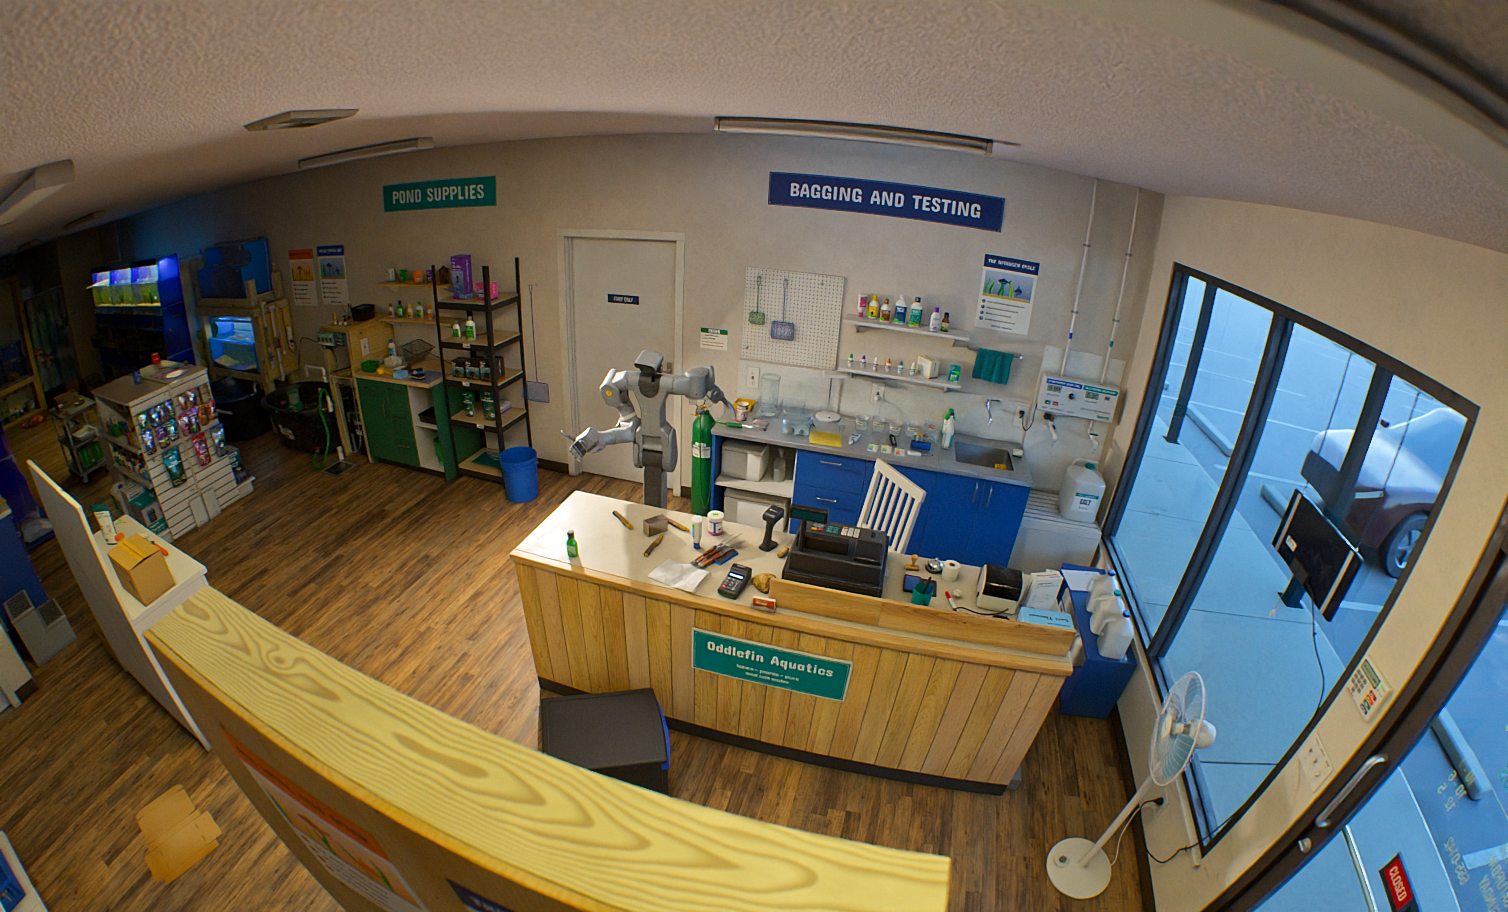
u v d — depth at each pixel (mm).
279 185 4847
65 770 1710
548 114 2335
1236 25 305
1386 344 1188
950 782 2533
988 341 3795
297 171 4717
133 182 1946
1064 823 2313
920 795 2531
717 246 4041
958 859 2204
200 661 821
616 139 3896
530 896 626
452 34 816
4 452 2795
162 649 818
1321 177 955
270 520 4156
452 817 680
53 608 2446
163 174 2019
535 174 4154
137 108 713
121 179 1680
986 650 2196
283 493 4545
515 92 1598
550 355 4759
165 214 5582
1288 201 1558
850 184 3627
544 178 4150
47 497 1800
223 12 443
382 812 664
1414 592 969
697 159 3820
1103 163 2236
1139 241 3226
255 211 5074
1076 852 2131
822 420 4161
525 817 700
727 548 2729
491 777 751
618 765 2257
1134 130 1240
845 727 2537
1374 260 1225
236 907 1551
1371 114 447
